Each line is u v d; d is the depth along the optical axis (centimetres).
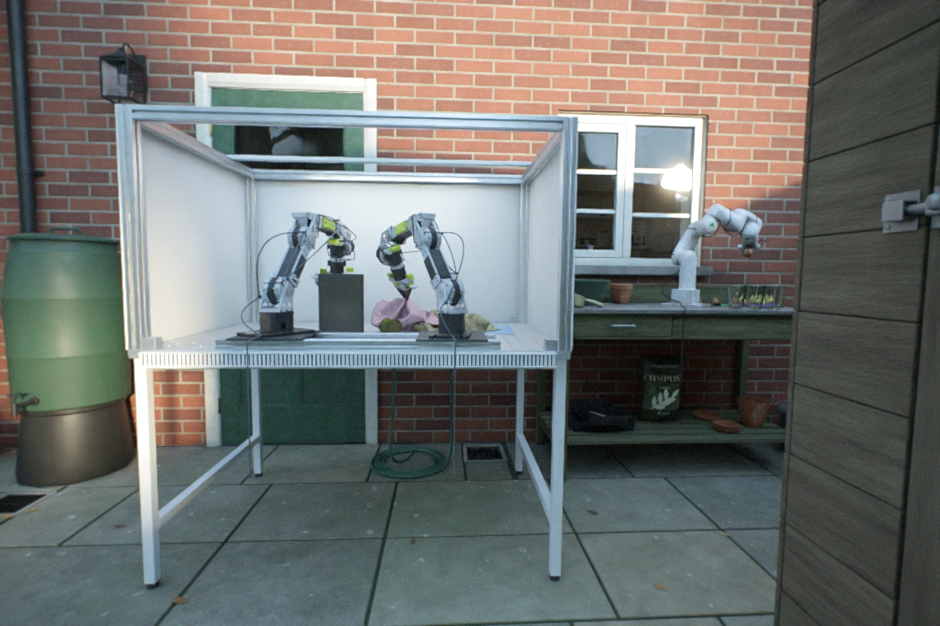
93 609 139.7
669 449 274.7
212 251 191.3
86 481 224.8
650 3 269.8
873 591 61.6
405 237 182.3
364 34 261.2
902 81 58.2
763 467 251.2
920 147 55.9
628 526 189.5
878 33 61.4
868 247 62.7
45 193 257.1
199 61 256.9
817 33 71.5
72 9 250.9
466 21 264.1
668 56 272.8
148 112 137.5
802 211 74.1
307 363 141.7
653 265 285.8
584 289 245.4
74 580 152.6
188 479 228.1
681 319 229.2
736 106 277.5
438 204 229.3
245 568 159.7
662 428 251.9
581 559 166.9
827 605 69.0
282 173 221.6
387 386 277.1
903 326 57.8
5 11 248.9
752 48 275.5
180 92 257.5
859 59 64.2
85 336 220.8
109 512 196.1
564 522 191.9
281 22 258.0
